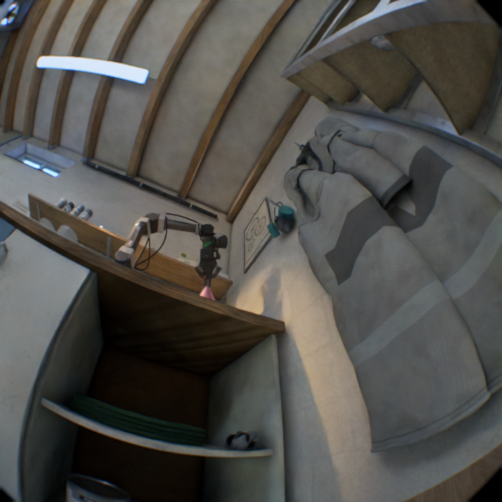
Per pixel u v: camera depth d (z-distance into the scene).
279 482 0.285
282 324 0.669
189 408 0.793
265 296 0.932
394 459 0.165
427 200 0.317
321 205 0.586
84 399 0.339
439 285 0.220
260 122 1.699
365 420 0.280
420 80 0.365
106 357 0.773
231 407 0.660
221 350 0.749
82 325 0.468
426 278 0.240
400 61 0.362
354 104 0.686
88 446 0.418
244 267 1.304
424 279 0.241
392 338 0.258
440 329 0.185
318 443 0.336
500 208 0.140
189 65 1.351
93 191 1.512
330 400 0.389
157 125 1.694
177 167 1.971
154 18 0.986
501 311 0.118
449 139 0.283
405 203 0.385
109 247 1.134
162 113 1.624
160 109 1.598
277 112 1.634
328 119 0.701
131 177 1.864
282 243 0.981
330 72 0.682
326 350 0.486
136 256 1.178
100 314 0.642
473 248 0.195
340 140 0.619
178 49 1.149
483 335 0.136
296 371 0.547
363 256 0.371
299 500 0.237
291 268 0.824
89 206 1.378
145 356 0.853
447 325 0.179
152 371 0.849
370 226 0.370
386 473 0.153
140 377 0.796
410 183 0.368
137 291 0.541
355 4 0.260
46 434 0.194
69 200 1.296
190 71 1.389
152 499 0.350
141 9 0.842
